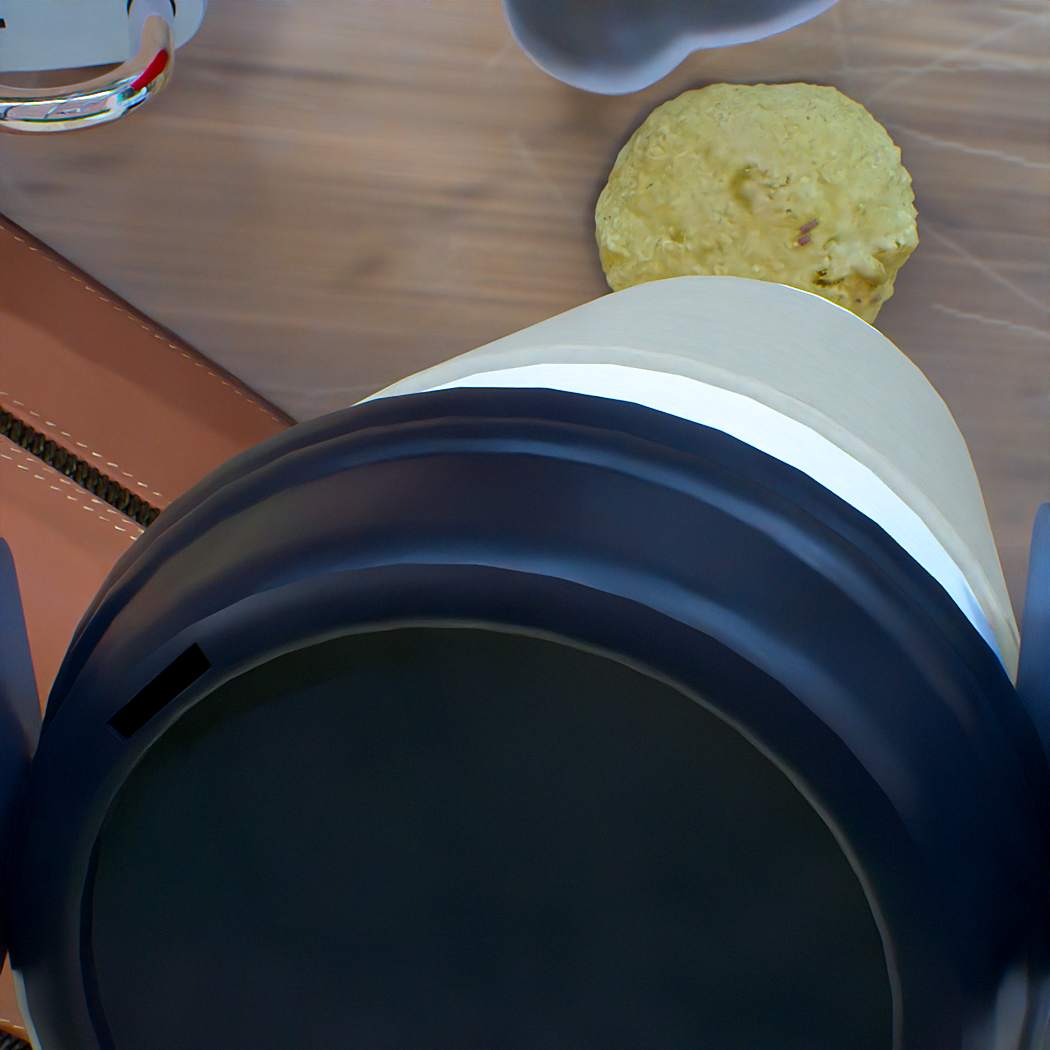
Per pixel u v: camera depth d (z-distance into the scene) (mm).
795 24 380
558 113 503
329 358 536
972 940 122
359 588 120
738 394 149
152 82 386
